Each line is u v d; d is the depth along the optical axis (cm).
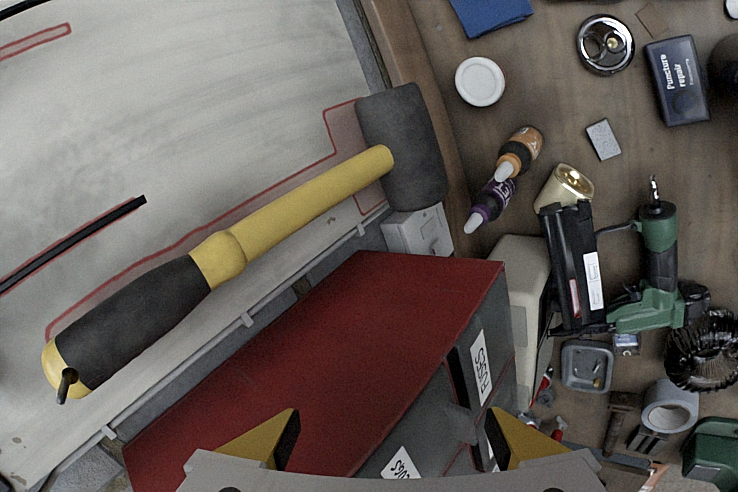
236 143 21.7
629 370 43.7
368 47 35.8
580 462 6.0
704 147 23.3
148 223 17.7
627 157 30.9
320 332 24.8
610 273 39.6
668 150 26.8
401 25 36.6
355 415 16.7
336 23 27.1
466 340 31.8
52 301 13.4
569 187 33.2
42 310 12.9
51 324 13.2
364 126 25.2
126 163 16.4
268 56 22.7
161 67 17.1
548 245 35.4
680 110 22.2
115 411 15.8
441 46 39.1
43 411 12.3
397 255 31.6
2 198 11.0
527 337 37.5
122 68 15.2
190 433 18.5
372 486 6.4
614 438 49.2
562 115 34.1
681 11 17.9
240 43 20.8
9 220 11.4
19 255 11.9
